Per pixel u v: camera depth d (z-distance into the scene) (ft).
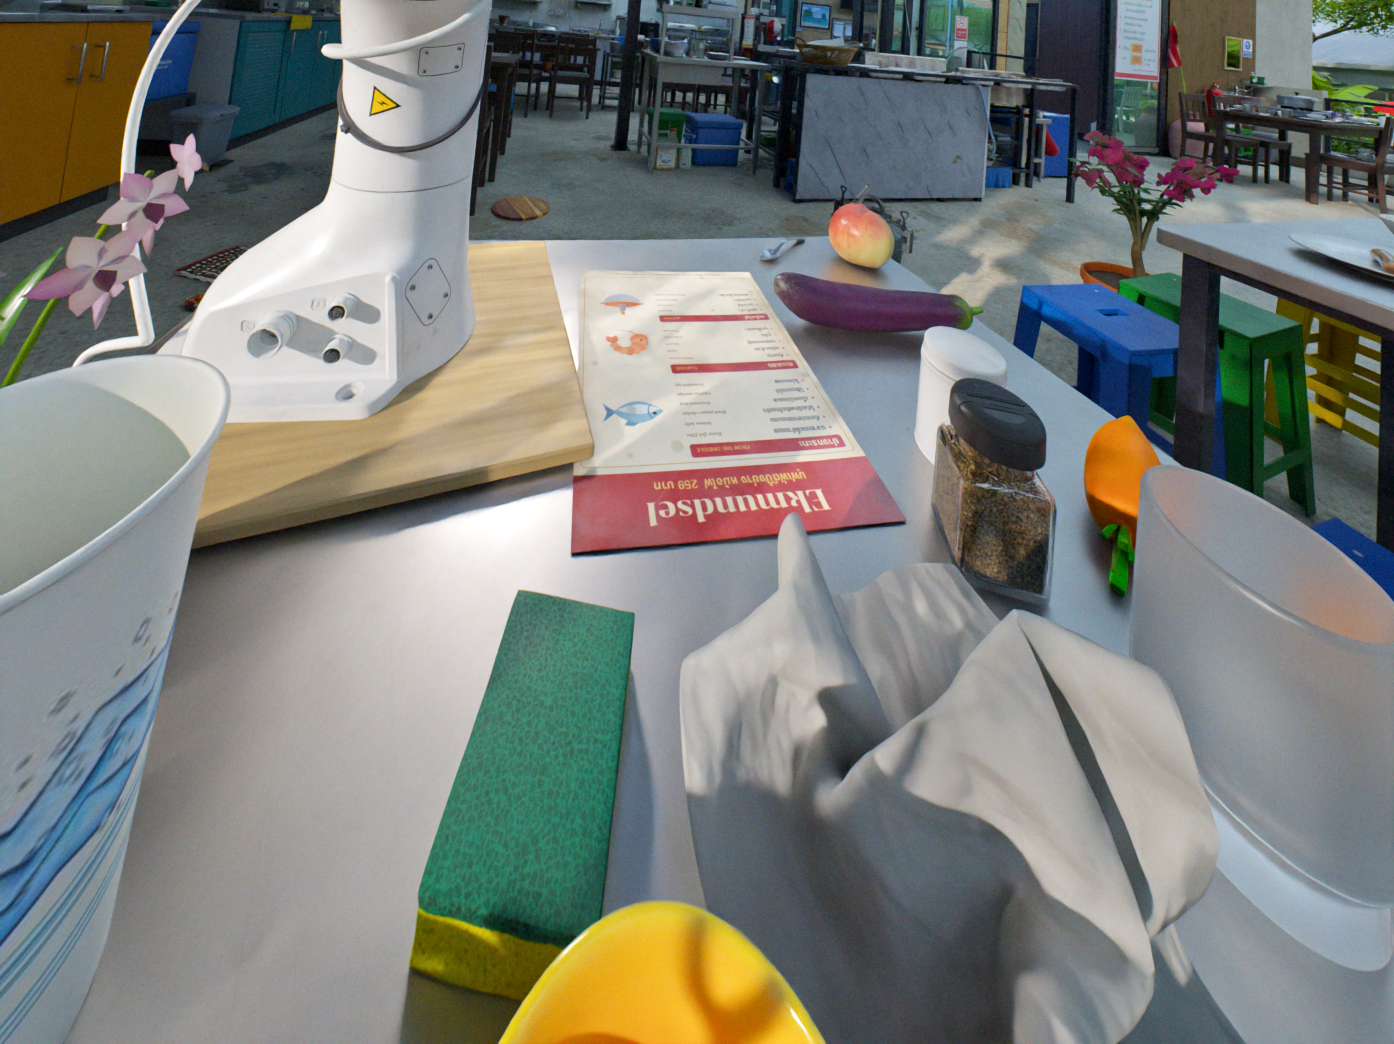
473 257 1.712
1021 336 3.845
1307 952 0.470
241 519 0.766
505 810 0.482
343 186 1.140
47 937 0.352
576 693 0.578
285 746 0.553
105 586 0.362
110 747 0.381
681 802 0.542
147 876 0.457
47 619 0.332
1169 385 4.319
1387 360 3.207
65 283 0.553
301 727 0.570
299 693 0.599
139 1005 0.395
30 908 0.340
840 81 9.951
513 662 0.602
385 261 1.101
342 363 1.056
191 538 0.455
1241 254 2.485
